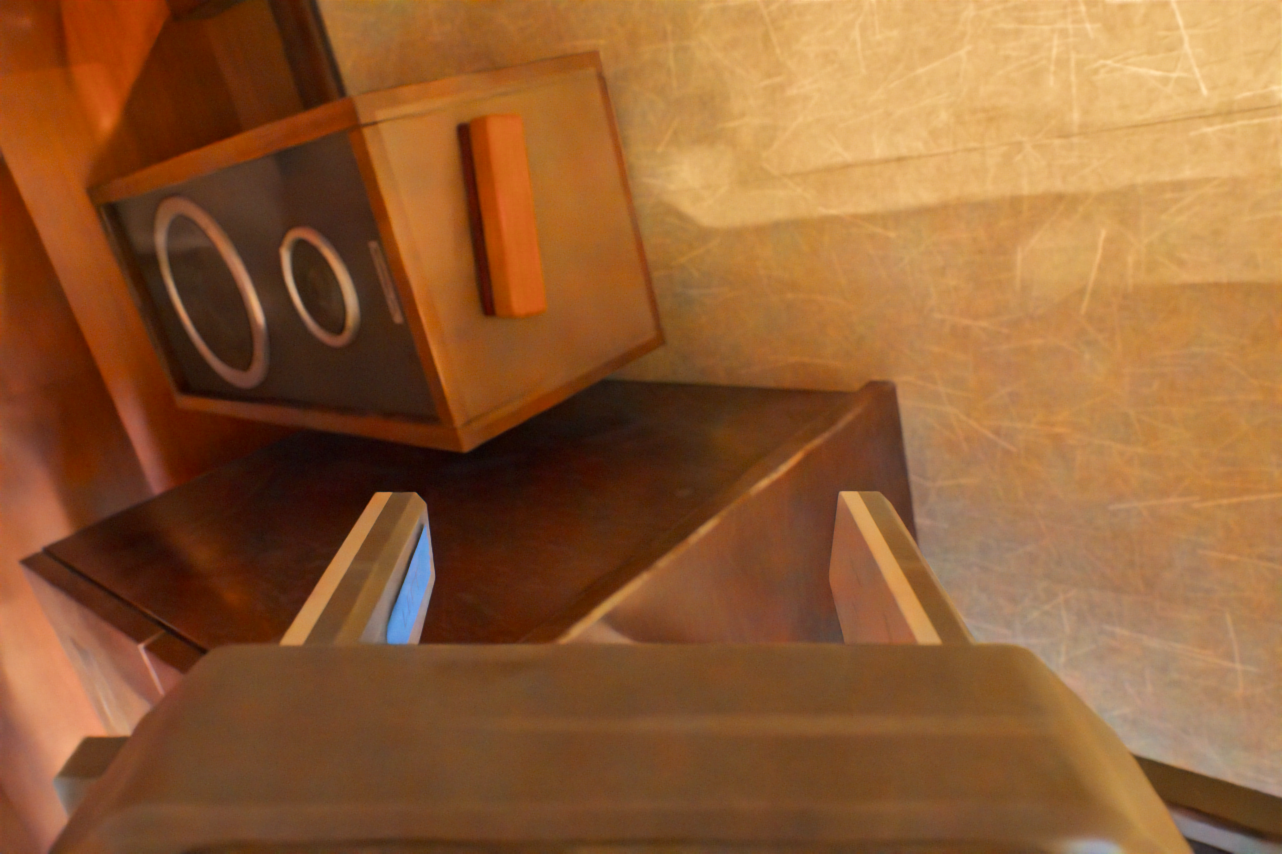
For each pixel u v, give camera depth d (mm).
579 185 586
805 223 600
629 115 663
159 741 89
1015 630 617
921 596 129
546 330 574
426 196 505
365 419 603
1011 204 507
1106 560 553
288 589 517
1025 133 487
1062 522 563
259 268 646
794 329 640
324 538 577
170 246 730
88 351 797
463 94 518
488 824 81
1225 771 556
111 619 539
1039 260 509
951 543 624
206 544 616
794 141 581
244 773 85
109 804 85
